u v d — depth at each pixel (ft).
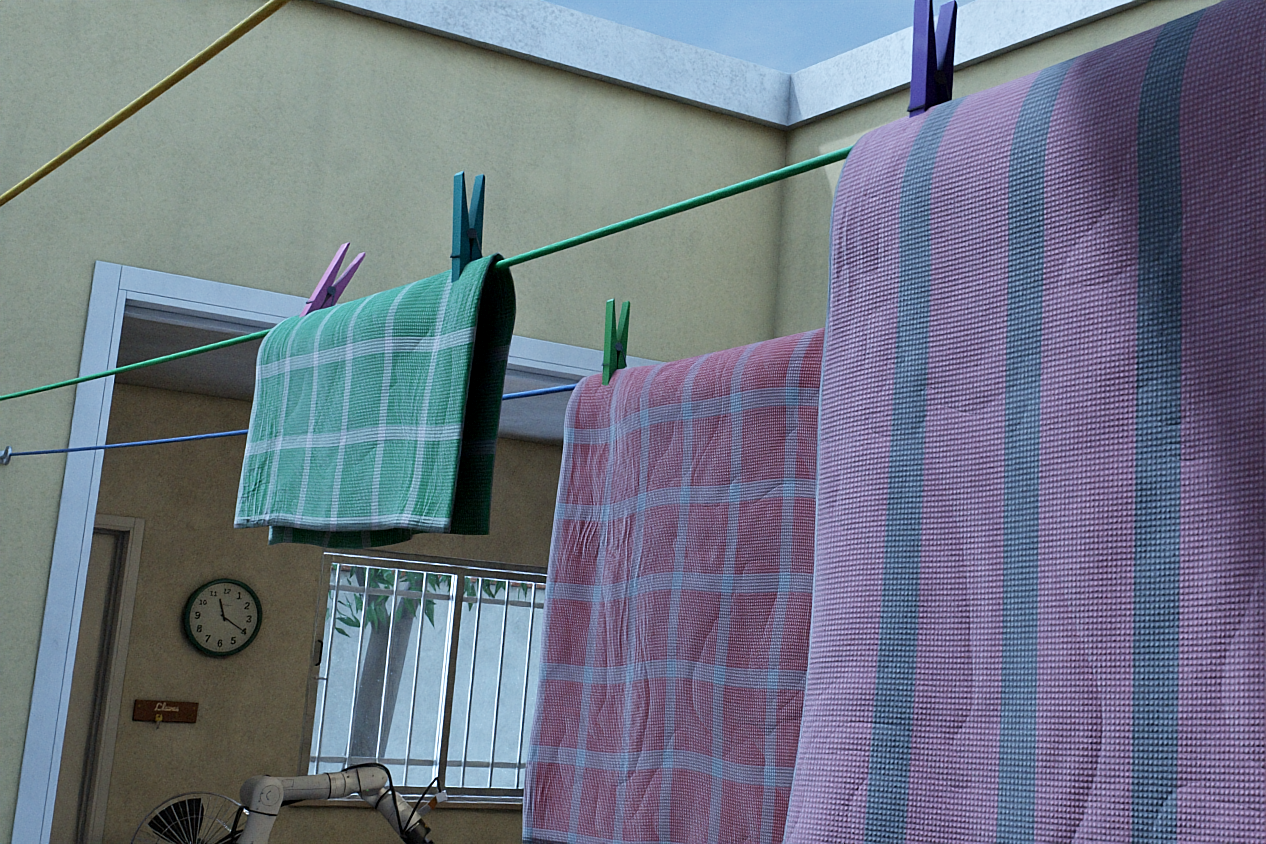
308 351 3.756
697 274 11.037
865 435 2.269
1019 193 2.124
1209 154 1.914
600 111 10.795
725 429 3.867
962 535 2.110
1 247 8.726
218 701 22.628
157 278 9.119
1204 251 1.899
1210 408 1.853
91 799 21.654
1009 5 9.995
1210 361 1.865
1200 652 1.806
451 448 3.232
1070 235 2.049
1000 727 2.010
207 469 22.945
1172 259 1.932
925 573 2.143
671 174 11.028
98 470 8.825
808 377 3.679
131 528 22.287
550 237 10.481
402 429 3.388
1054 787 1.927
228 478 23.084
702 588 3.847
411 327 3.420
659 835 3.819
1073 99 2.100
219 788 22.489
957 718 2.066
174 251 9.207
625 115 10.894
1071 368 2.008
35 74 8.929
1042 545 2.000
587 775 4.077
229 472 23.102
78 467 8.773
